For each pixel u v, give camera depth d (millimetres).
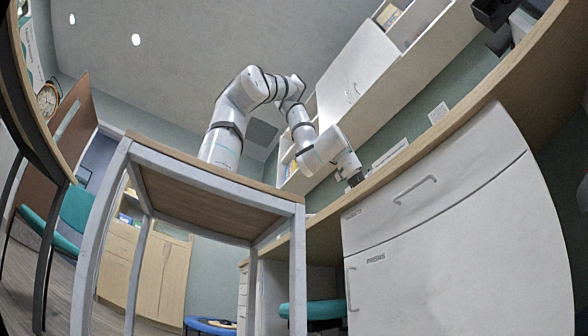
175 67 2027
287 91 800
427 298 257
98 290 894
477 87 241
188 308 1789
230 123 494
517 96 202
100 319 586
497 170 203
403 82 962
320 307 569
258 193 346
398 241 358
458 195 266
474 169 246
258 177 3423
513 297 119
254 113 2764
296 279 307
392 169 402
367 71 1063
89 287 108
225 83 2340
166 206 419
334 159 801
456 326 187
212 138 458
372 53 1059
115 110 2042
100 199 162
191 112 2644
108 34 1288
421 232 317
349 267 422
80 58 1257
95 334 373
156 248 1589
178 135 2746
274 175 2917
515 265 135
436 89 891
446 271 245
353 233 481
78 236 1594
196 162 296
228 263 2422
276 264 1024
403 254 337
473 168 249
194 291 1948
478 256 201
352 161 754
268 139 3192
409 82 957
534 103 195
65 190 339
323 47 2039
